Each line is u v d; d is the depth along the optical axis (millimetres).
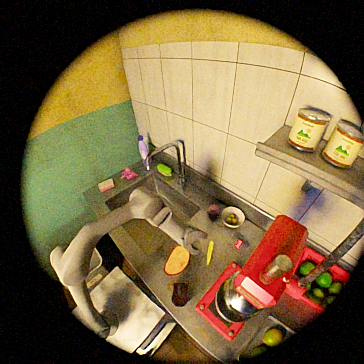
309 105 384
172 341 1010
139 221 1030
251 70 438
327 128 382
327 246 563
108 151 1078
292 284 231
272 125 489
